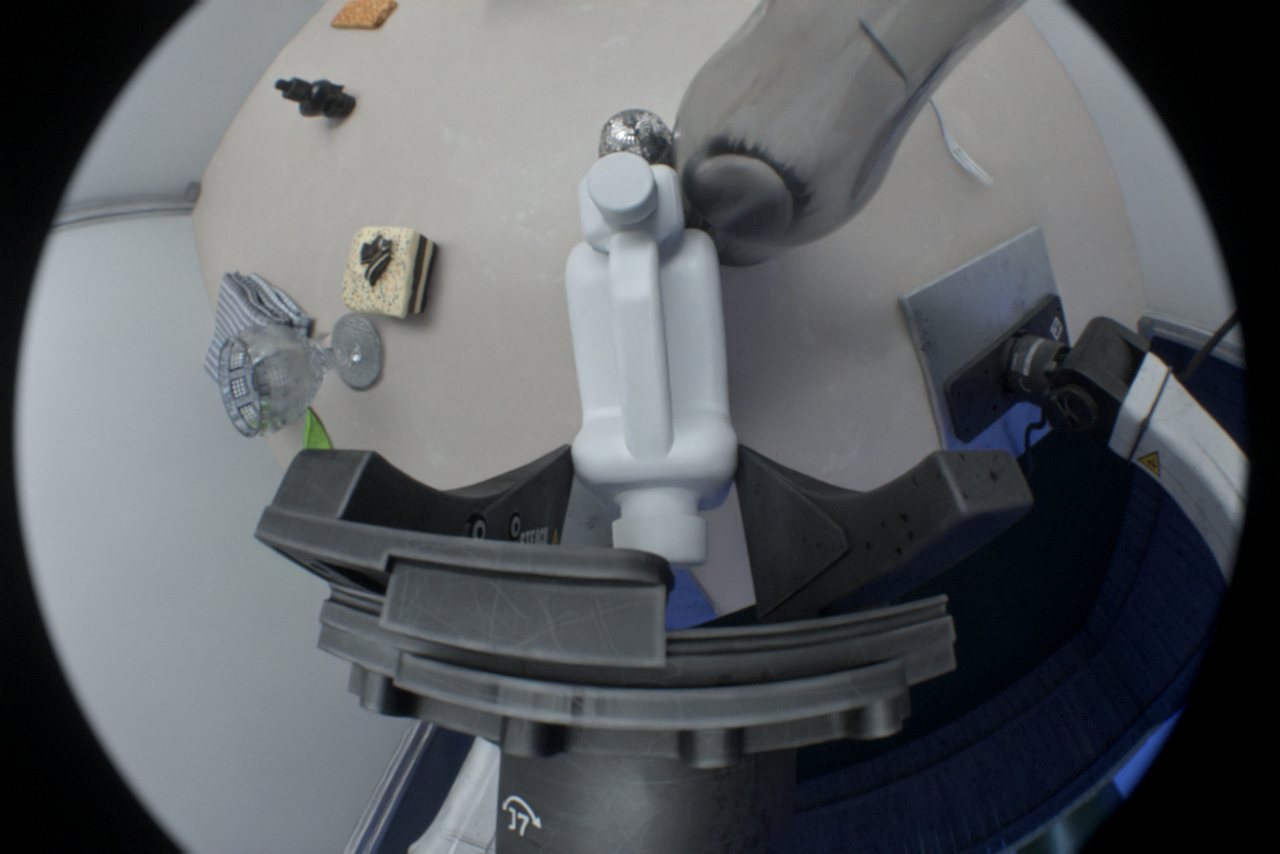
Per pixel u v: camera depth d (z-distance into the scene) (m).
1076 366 0.124
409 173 0.248
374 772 0.275
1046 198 0.166
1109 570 1.266
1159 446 0.060
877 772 2.117
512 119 0.227
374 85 0.208
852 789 2.101
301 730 0.232
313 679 0.294
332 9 0.142
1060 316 0.192
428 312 0.295
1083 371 0.117
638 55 0.197
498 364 0.305
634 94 0.213
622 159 0.098
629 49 0.195
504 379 0.309
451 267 0.279
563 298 0.280
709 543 0.344
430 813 0.444
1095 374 0.108
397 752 0.320
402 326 0.302
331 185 0.253
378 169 0.247
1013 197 0.181
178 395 0.250
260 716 0.195
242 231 0.273
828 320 0.262
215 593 0.227
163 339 0.227
